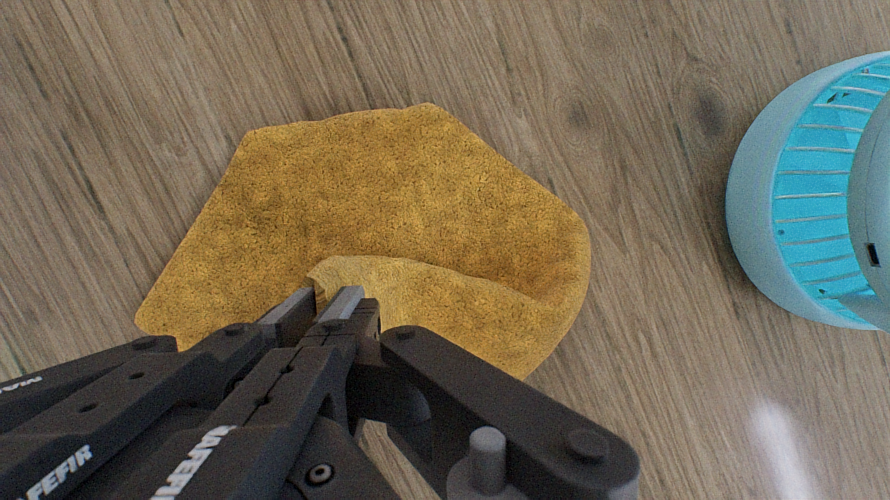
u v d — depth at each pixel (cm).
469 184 20.2
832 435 23.5
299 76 20.1
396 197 19.3
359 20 20.0
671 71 21.1
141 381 6.3
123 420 5.5
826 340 22.9
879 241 14.5
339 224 19.9
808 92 18.5
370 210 19.5
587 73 20.8
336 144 19.5
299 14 19.9
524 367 19.2
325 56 20.1
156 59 19.7
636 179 21.5
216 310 20.6
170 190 20.3
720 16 20.9
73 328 20.7
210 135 20.2
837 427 23.5
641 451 23.0
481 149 19.8
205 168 20.3
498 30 20.4
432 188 19.5
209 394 7.5
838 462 23.7
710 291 22.3
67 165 20.0
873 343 23.1
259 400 5.7
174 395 6.6
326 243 20.0
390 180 19.3
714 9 20.9
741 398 23.0
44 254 20.3
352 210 19.7
